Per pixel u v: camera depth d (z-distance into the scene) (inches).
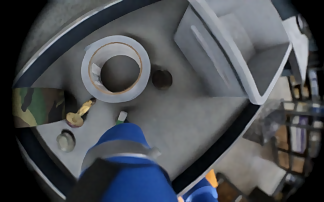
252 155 57.88
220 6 6.99
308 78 59.36
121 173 2.01
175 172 8.62
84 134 6.63
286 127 50.55
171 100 8.40
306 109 41.36
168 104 8.34
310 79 52.49
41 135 5.46
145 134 7.89
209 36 5.18
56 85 5.92
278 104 43.91
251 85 4.59
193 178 7.57
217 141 9.63
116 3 5.57
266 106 48.80
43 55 4.48
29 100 2.92
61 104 4.90
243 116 10.01
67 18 5.18
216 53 5.62
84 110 6.08
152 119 8.02
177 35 7.39
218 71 6.07
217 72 6.20
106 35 6.90
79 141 6.50
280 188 81.51
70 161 6.20
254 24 9.21
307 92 60.07
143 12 7.60
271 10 6.61
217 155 8.19
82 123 6.25
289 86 75.46
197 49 6.73
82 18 4.90
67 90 6.22
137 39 7.57
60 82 6.02
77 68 6.40
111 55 6.83
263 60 8.45
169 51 8.29
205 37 5.46
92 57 5.21
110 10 5.83
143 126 7.85
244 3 8.32
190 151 8.96
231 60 4.65
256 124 42.63
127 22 7.29
